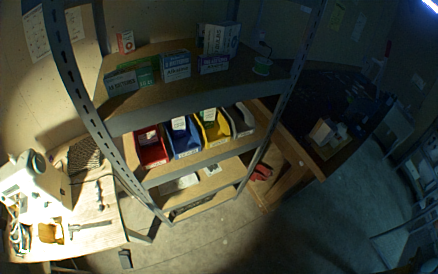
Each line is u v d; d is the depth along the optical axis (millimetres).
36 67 308
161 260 995
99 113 294
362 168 1764
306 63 1116
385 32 1252
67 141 657
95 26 362
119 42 450
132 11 424
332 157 612
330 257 1071
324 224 1281
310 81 1038
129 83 330
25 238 253
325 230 1243
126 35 434
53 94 449
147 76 343
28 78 302
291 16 737
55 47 125
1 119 252
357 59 1490
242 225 1249
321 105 853
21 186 241
